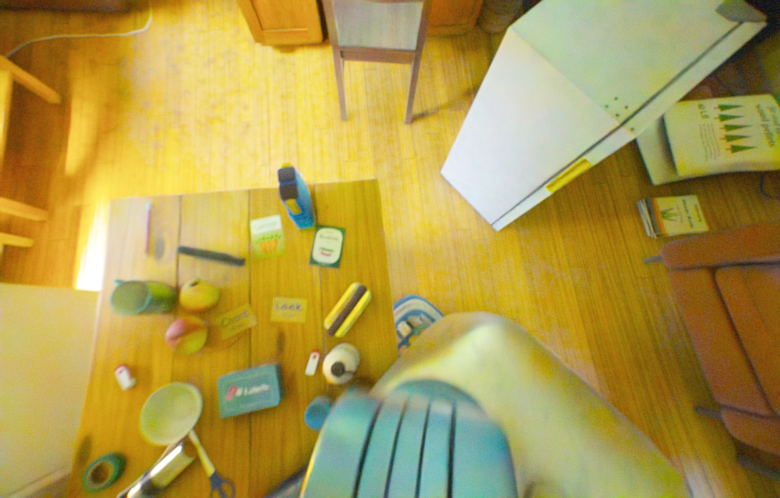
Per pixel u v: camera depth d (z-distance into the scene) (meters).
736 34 0.826
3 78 1.473
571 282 1.546
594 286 1.544
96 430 0.688
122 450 0.681
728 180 1.692
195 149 1.648
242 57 1.784
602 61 0.804
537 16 0.830
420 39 1.230
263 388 0.667
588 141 0.855
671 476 0.348
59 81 1.707
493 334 0.380
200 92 1.725
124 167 1.613
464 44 1.852
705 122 1.478
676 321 1.518
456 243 1.574
